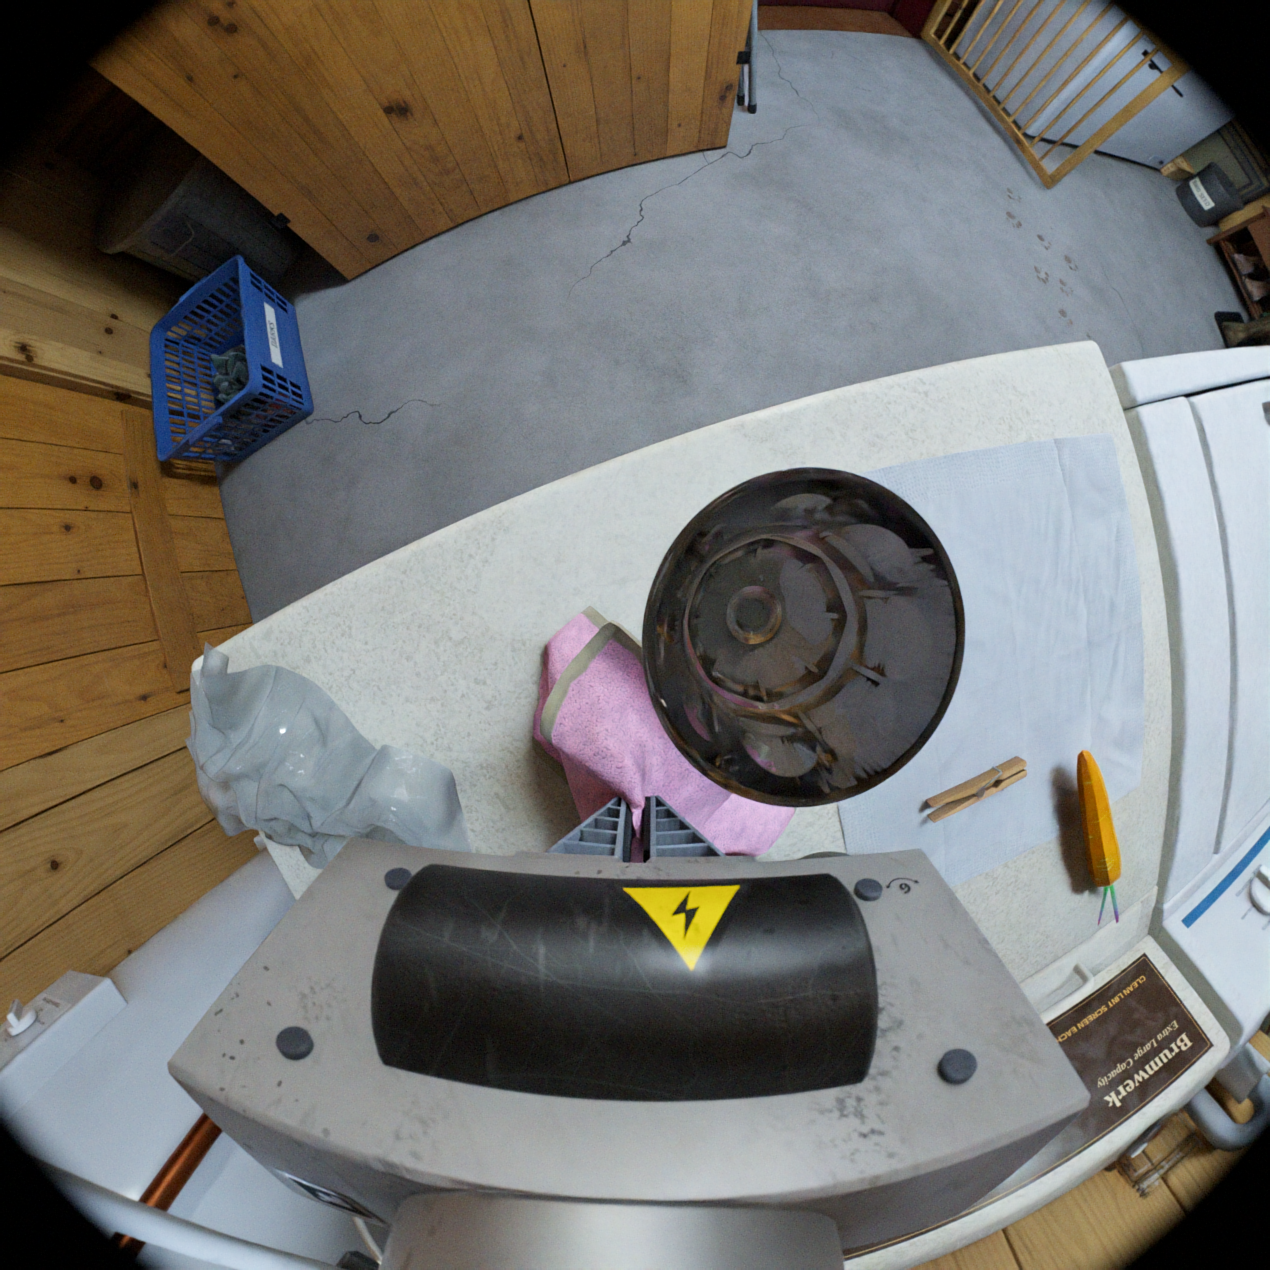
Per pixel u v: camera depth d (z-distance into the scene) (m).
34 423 0.511
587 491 0.257
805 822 0.278
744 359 1.095
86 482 0.674
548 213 1.048
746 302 1.074
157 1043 0.240
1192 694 0.260
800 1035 0.052
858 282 1.052
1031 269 1.007
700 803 0.186
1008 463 0.245
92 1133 0.109
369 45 0.399
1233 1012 0.157
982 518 0.250
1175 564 0.250
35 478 0.528
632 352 1.100
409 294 1.085
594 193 1.037
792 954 0.059
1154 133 0.587
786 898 0.069
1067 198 0.940
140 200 0.511
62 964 0.348
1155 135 0.596
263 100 0.401
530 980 0.057
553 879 0.077
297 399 1.040
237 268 0.828
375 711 0.276
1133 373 0.231
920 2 0.669
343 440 1.141
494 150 0.815
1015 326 1.042
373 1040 0.056
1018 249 0.999
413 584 0.266
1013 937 0.289
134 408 0.827
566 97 0.707
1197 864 0.281
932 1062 0.051
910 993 0.065
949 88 0.896
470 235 1.060
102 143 0.393
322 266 1.070
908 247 1.027
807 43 0.902
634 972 0.058
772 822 0.257
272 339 0.943
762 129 0.985
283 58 0.335
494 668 0.270
